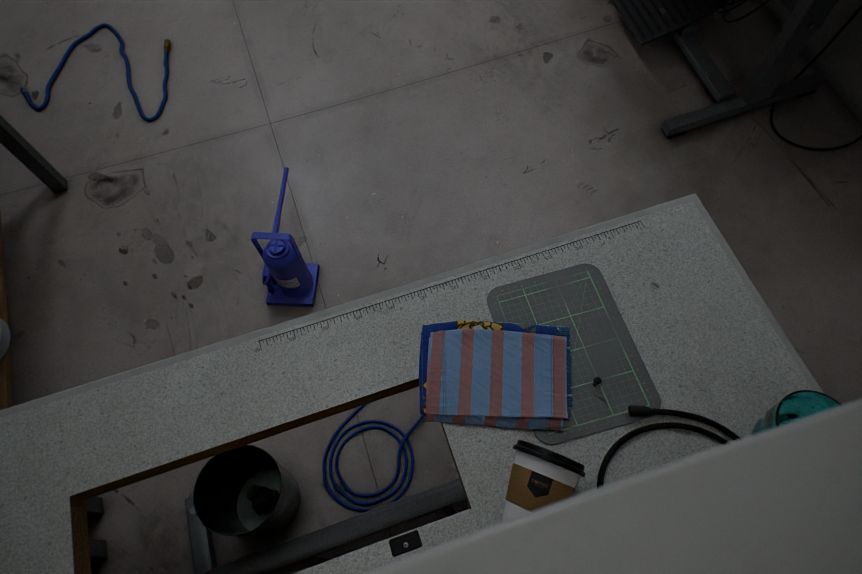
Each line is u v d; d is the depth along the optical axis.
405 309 0.912
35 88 2.133
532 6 2.203
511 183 1.902
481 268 0.936
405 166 1.946
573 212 1.849
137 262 1.839
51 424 0.864
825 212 1.812
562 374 0.846
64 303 1.793
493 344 0.867
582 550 0.135
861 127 1.928
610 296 0.905
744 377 0.850
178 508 1.545
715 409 0.833
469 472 0.811
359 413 1.622
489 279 0.927
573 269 0.925
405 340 0.892
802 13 1.631
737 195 1.849
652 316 0.892
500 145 1.963
